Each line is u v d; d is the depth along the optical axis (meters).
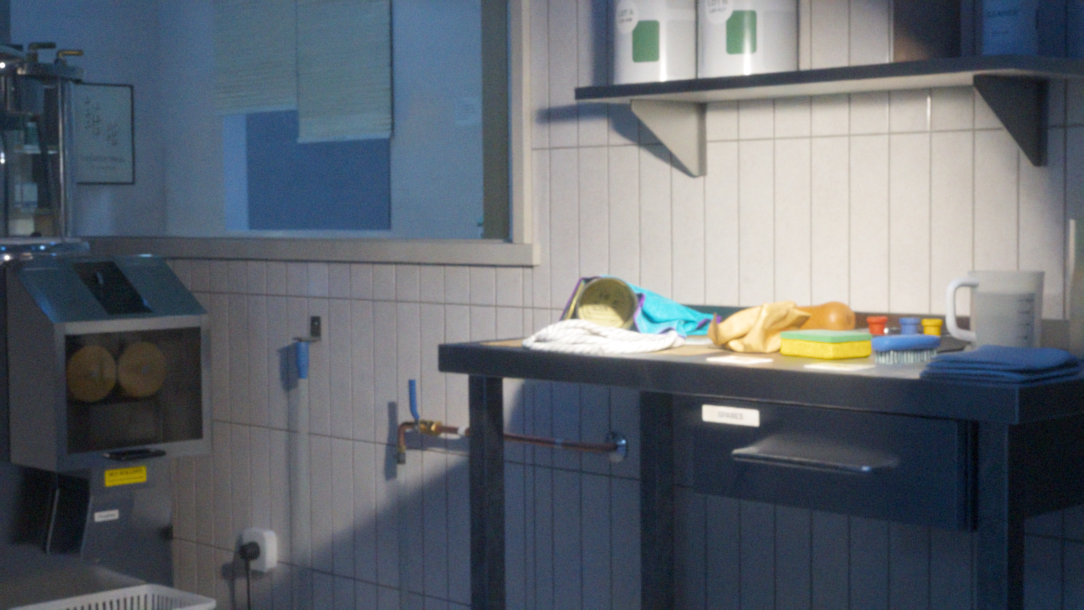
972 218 2.383
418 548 3.246
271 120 10.551
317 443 3.452
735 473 2.103
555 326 2.433
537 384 3.001
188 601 3.479
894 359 2.103
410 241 3.276
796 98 2.584
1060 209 2.288
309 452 3.473
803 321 2.294
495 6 5.968
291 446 3.513
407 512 3.264
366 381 3.333
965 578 2.415
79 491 3.450
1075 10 2.261
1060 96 2.281
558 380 2.310
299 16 8.855
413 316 3.227
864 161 2.503
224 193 9.442
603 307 2.627
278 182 10.601
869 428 1.962
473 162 8.016
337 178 10.913
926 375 1.930
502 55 5.954
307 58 8.830
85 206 9.530
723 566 2.723
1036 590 2.338
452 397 3.159
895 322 2.449
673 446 2.787
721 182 2.692
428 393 3.206
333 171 10.890
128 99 9.685
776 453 2.057
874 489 1.961
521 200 2.986
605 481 2.896
